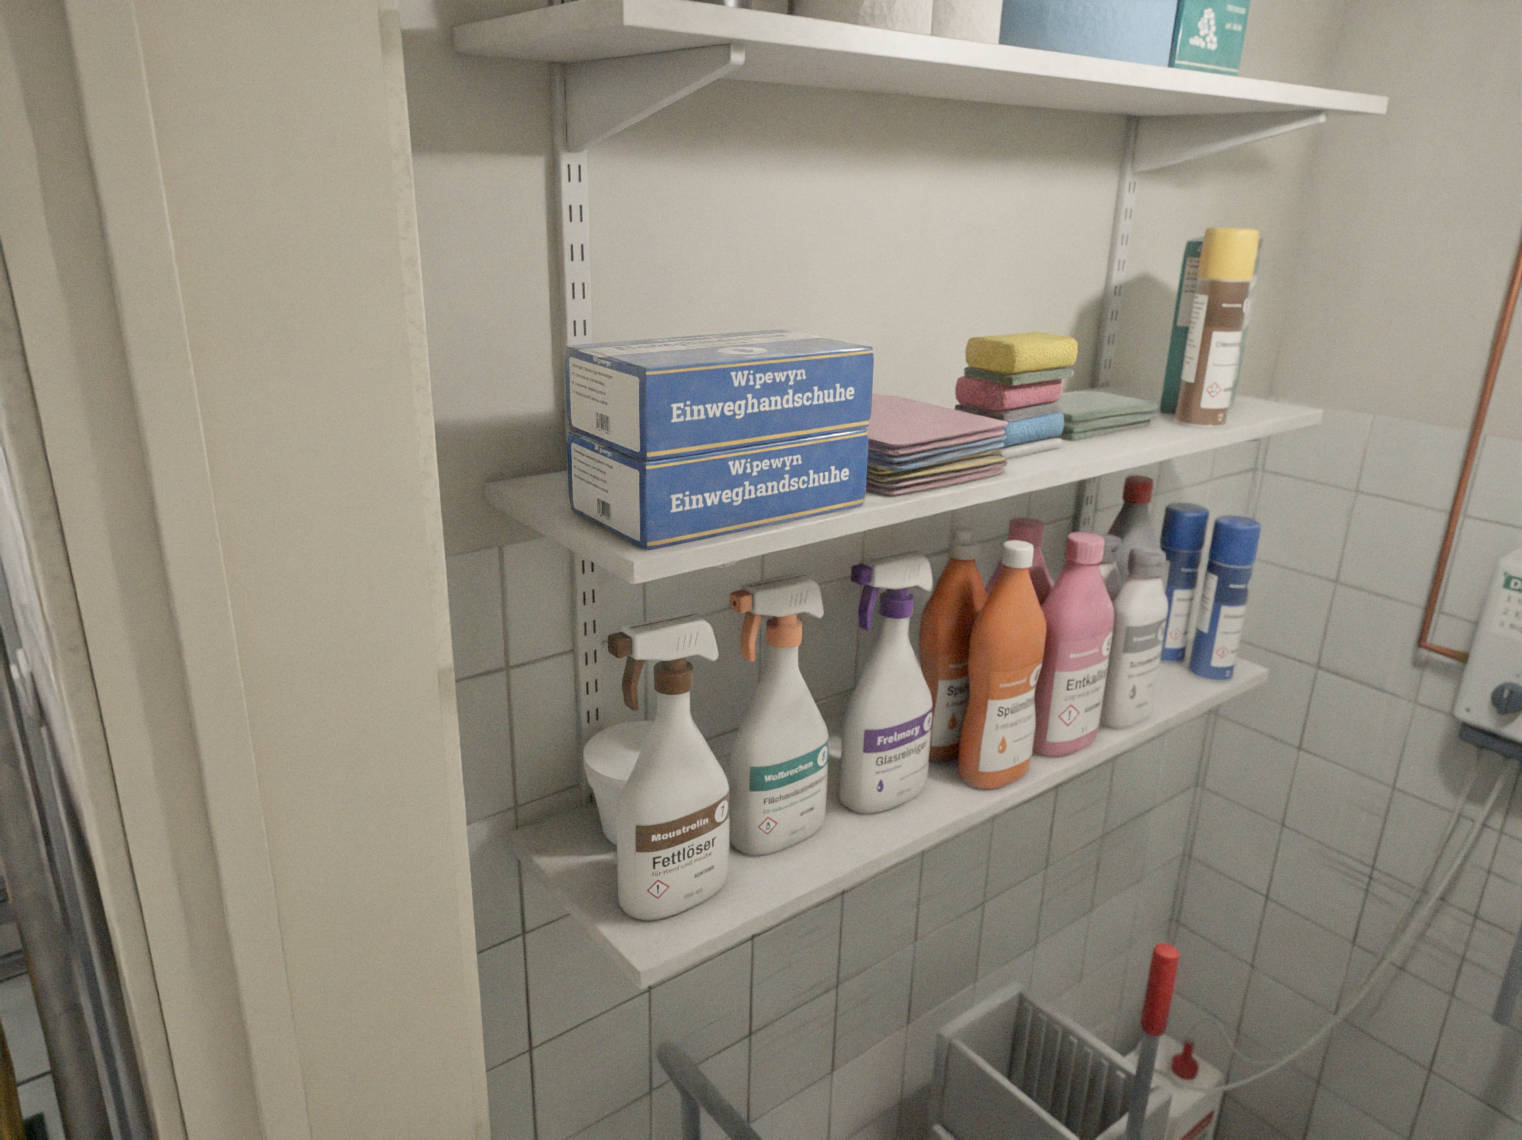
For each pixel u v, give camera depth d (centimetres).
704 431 77.3
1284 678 184.8
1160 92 99.8
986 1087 145.7
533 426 96.2
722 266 103.8
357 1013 80.0
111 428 59.4
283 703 69.8
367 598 71.3
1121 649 125.0
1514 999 145.4
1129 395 140.0
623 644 84.4
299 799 72.4
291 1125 77.9
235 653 65.9
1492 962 167.3
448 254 87.2
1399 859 175.4
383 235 65.4
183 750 66.8
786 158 104.9
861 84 98.9
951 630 114.1
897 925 154.4
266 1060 75.1
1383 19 154.3
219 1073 74.5
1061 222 132.9
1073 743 121.7
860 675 133.8
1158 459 113.7
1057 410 109.6
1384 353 162.4
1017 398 105.0
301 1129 78.5
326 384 65.8
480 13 83.5
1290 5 149.6
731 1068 140.1
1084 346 142.9
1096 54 98.6
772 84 101.5
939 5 91.7
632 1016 125.8
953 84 96.6
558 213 91.4
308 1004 77.3
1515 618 145.8
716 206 101.5
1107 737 126.7
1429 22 150.0
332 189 62.9
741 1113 144.1
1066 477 104.4
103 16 53.2
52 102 53.9
